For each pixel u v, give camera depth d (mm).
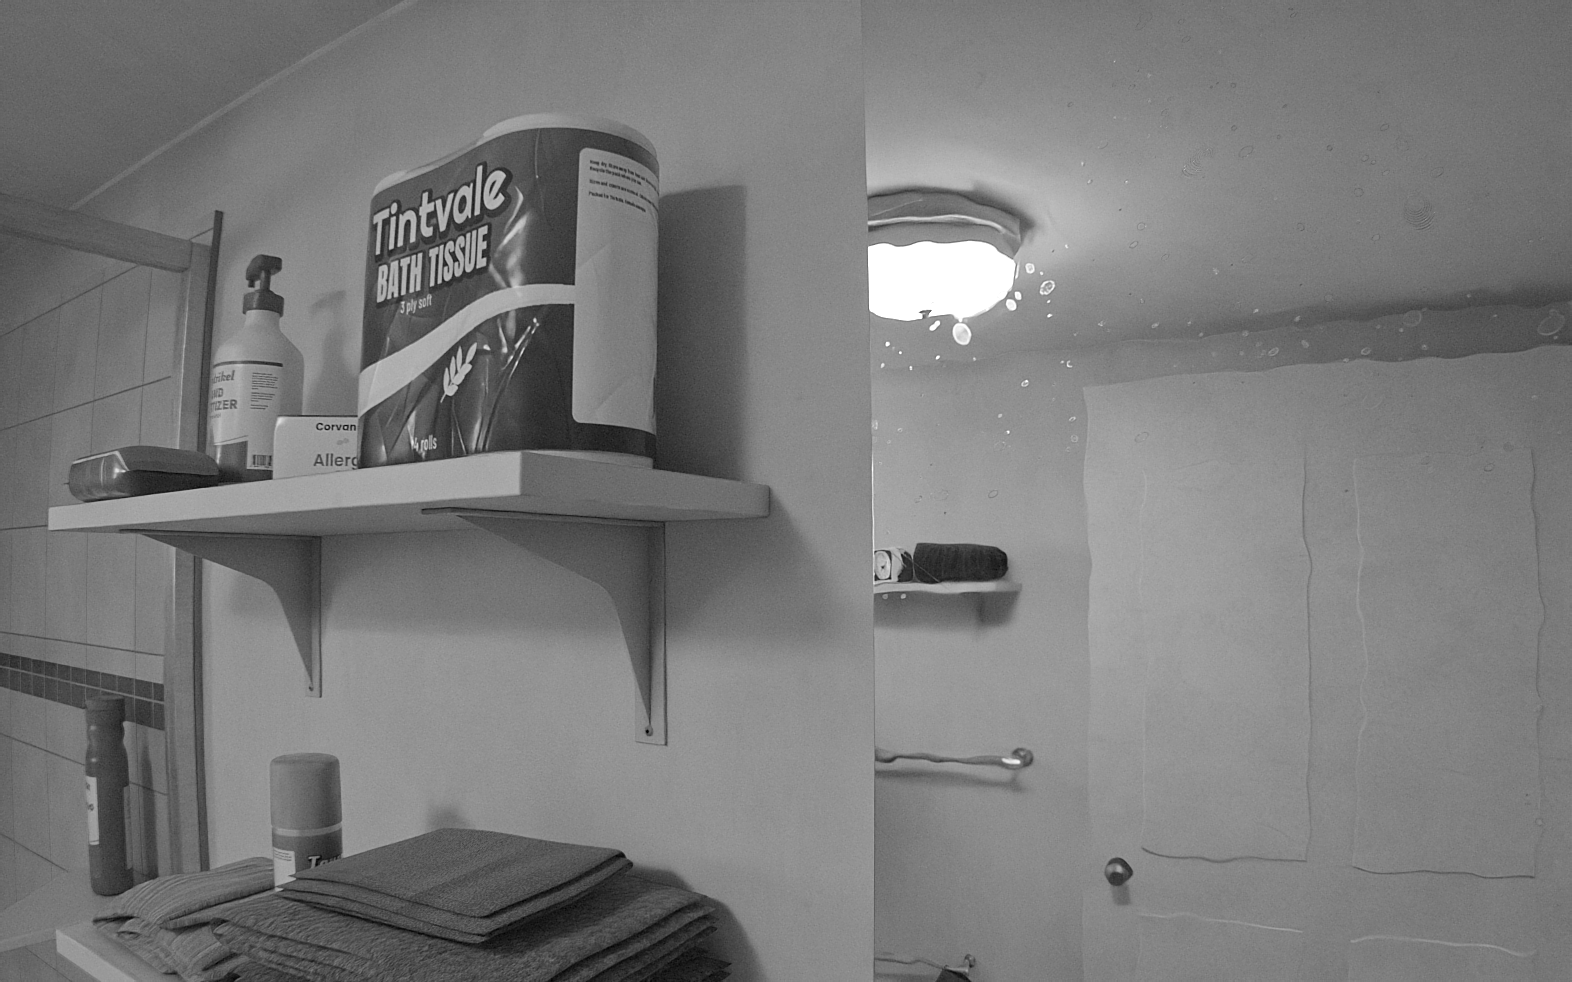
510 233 503
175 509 566
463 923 447
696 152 616
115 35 800
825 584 554
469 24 746
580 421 500
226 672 889
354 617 778
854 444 548
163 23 790
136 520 597
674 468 612
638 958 490
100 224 828
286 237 868
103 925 669
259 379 702
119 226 845
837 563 550
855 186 555
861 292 550
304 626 800
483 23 737
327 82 853
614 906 528
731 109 603
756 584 577
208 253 929
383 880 486
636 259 528
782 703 565
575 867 528
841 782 543
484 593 696
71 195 1154
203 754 909
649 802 611
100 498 634
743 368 589
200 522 583
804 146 574
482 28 737
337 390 806
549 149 504
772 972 560
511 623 681
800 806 555
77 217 809
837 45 565
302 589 800
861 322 549
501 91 718
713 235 605
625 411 517
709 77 614
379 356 567
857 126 556
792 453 569
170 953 605
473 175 523
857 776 538
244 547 754
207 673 910
